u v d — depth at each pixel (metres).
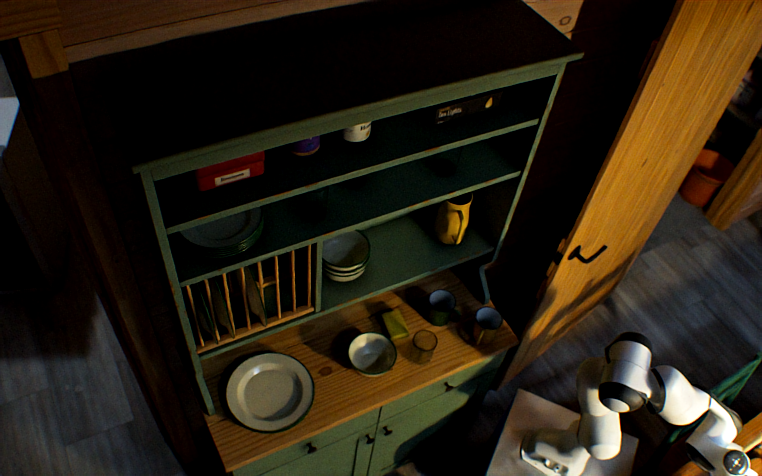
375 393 1.916
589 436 1.812
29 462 2.507
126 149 1.077
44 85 1.127
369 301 2.126
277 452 1.843
